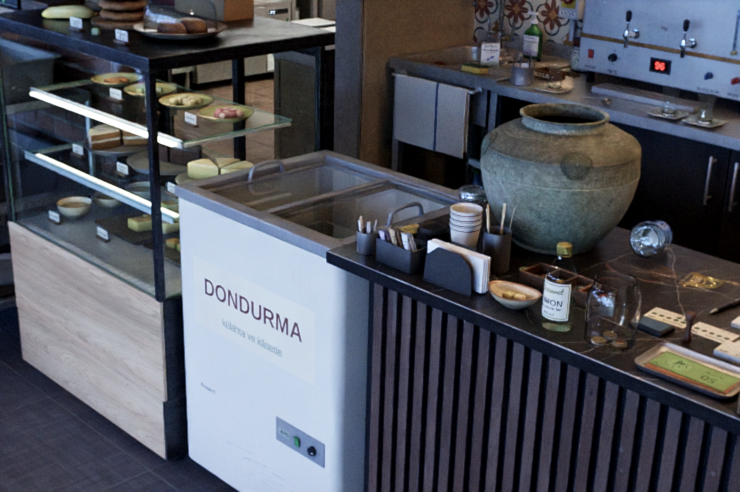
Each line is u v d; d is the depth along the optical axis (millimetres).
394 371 2545
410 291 2272
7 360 3875
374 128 4783
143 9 3232
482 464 2412
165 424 3169
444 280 2255
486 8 4989
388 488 2662
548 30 4768
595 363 1961
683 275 2355
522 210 2369
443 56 4859
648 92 4057
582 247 2439
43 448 3333
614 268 2384
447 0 4890
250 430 2937
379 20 4622
